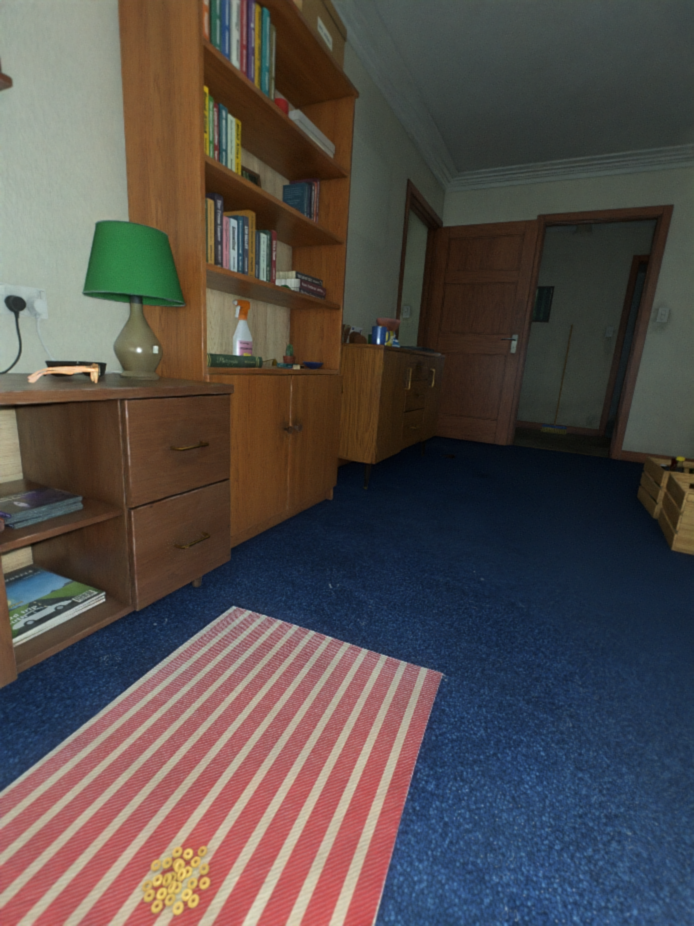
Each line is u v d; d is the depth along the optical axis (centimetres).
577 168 358.0
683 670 108.0
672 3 200.6
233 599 126.0
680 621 130.2
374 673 98.7
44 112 108.8
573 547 181.1
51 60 108.4
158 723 81.8
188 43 111.1
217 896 56.4
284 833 64.4
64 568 114.3
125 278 104.8
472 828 67.5
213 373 133.2
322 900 56.7
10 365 110.8
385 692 93.2
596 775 77.9
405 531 186.3
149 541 104.0
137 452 97.0
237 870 59.4
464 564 158.6
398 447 264.6
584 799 73.3
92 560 107.9
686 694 99.7
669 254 345.7
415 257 433.1
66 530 87.9
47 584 107.5
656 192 342.3
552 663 107.3
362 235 273.2
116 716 82.7
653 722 90.9
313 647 106.2
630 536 198.3
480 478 286.2
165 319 131.8
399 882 59.8
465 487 262.0
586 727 88.4
